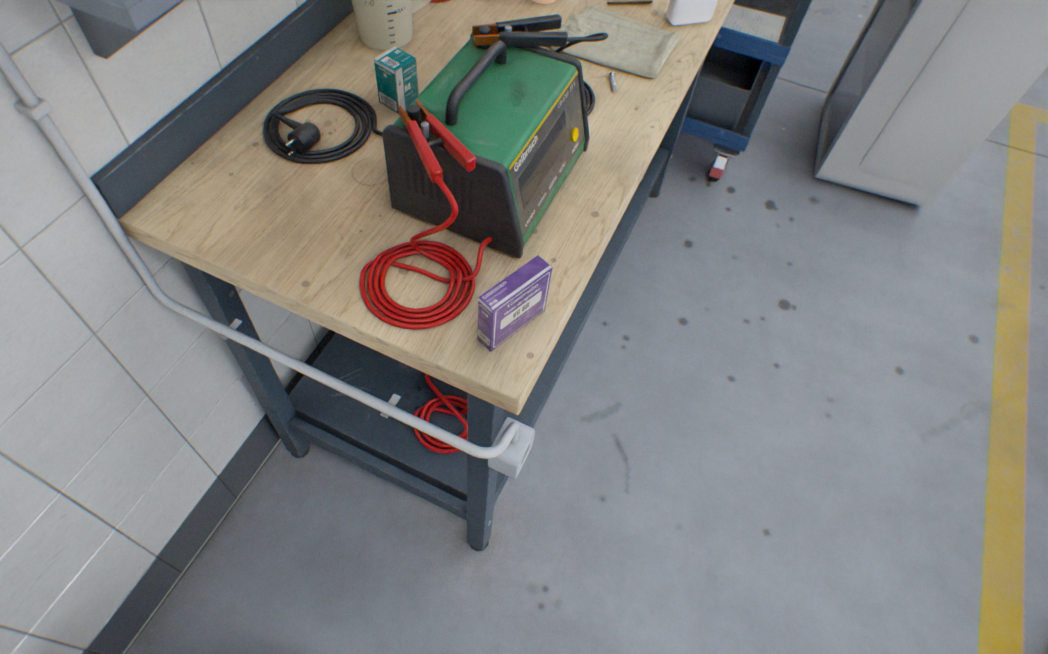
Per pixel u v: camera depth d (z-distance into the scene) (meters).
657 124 1.088
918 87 1.927
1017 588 1.565
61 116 0.812
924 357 1.924
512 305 0.781
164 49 0.911
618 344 1.913
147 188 0.954
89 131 0.854
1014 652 1.487
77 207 0.882
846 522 1.638
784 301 2.022
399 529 1.591
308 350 1.662
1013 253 2.166
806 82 2.652
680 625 1.491
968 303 2.042
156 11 0.627
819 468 1.717
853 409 1.819
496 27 0.937
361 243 0.921
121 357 1.067
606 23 1.236
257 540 1.564
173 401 1.237
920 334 1.970
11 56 0.734
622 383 1.840
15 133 0.769
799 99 2.588
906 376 1.885
